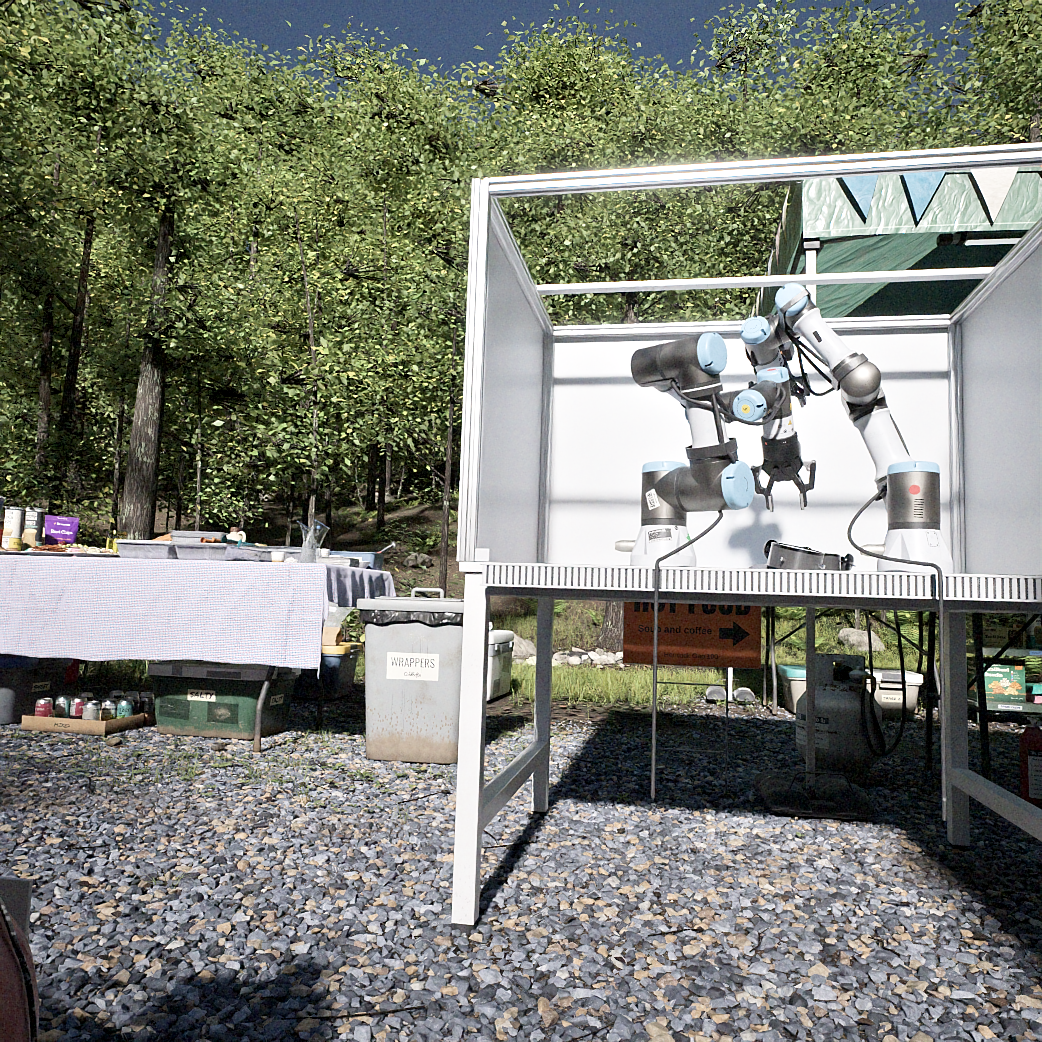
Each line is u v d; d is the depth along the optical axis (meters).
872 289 4.642
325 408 15.904
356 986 1.314
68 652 3.305
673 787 2.879
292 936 1.493
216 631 3.195
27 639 3.335
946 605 1.452
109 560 3.304
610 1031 1.211
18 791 2.497
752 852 2.118
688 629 2.802
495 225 1.832
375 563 3.789
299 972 1.363
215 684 3.489
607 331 2.536
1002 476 2.035
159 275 12.100
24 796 2.425
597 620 12.620
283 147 22.283
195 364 13.162
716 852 2.103
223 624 3.194
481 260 1.666
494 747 3.486
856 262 3.951
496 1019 1.227
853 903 1.782
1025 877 1.985
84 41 18.264
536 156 16.064
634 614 2.836
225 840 2.075
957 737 2.223
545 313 2.428
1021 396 1.929
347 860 1.937
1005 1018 1.283
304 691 4.955
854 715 2.962
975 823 2.473
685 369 1.484
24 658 3.684
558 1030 1.198
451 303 9.290
